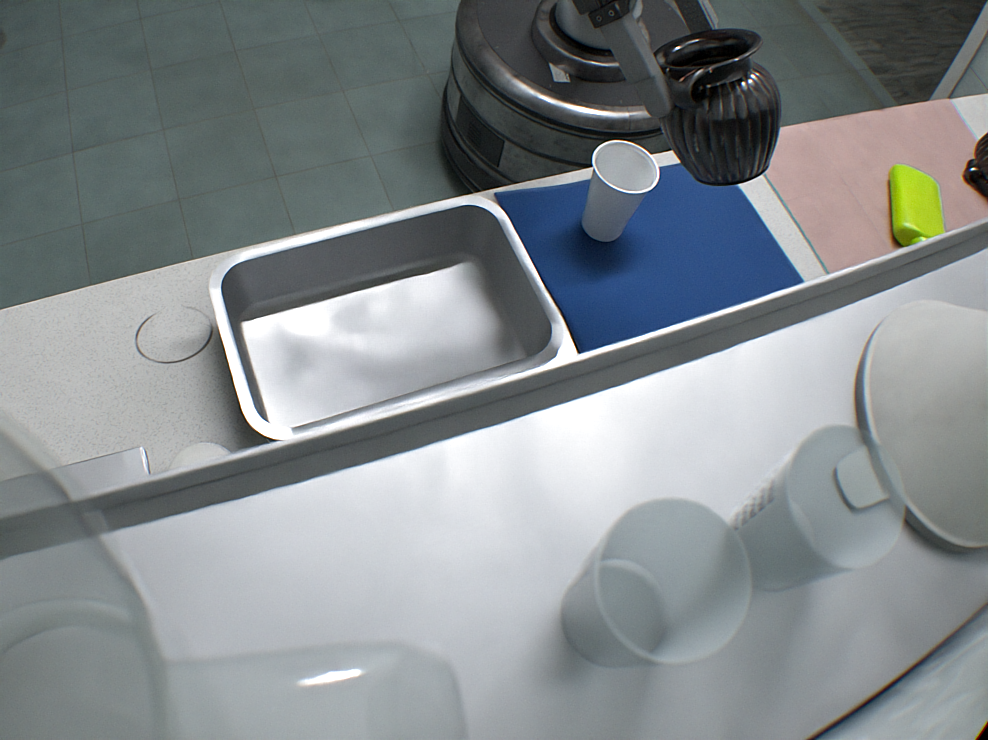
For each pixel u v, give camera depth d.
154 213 1.936
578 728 0.220
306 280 0.784
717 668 0.229
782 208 0.886
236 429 0.726
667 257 0.839
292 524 0.252
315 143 2.066
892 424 0.259
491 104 1.671
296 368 0.756
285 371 0.754
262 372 0.753
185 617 0.235
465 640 0.235
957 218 0.900
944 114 1.008
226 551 0.247
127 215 1.931
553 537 0.252
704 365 0.286
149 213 1.936
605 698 0.225
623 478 0.263
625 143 0.789
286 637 0.234
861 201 0.900
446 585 0.243
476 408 0.275
